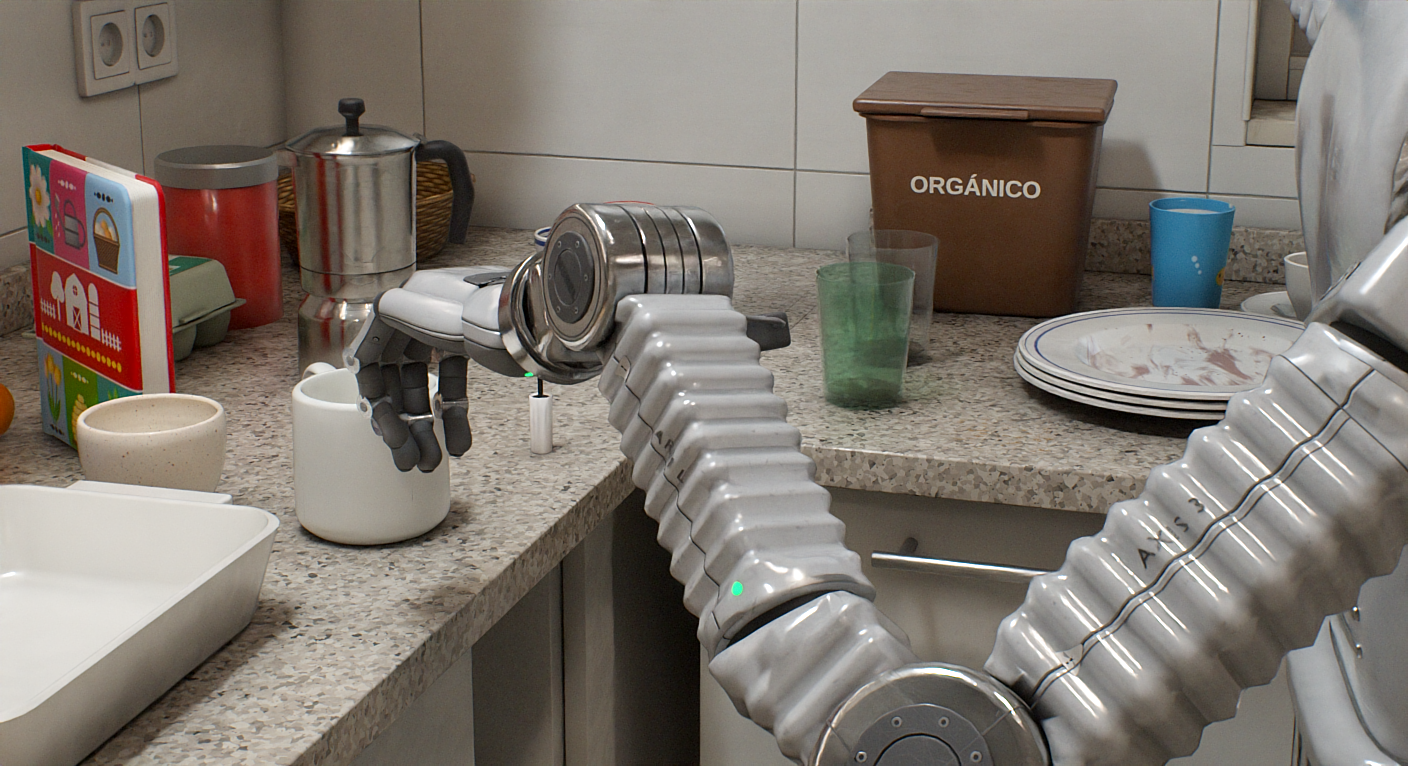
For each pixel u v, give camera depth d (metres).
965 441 1.472
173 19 1.968
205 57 2.045
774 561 0.818
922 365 1.663
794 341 1.733
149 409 1.333
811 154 2.056
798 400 1.568
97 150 1.879
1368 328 0.752
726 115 2.071
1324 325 0.762
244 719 1.032
